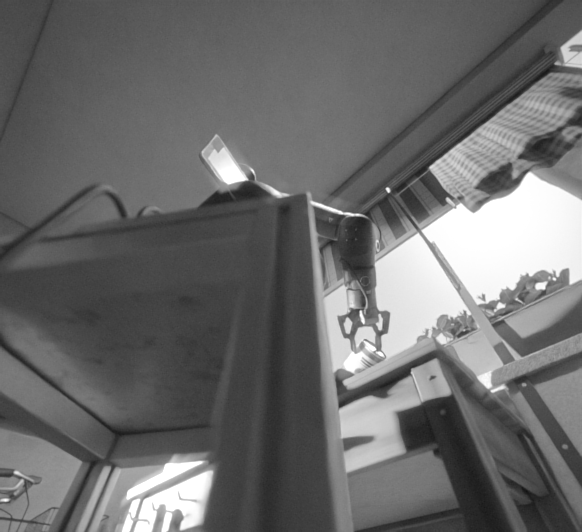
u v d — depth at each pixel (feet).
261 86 5.845
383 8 5.163
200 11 5.116
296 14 5.179
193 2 5.041
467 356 2.841
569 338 2.265
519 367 2.390
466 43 5.510
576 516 1.791
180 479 2.418
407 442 1.306
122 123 6.190
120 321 0.970
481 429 1.422
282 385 0.368
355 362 2.477
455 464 1.112
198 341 1.048
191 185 7.086
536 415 2.169
